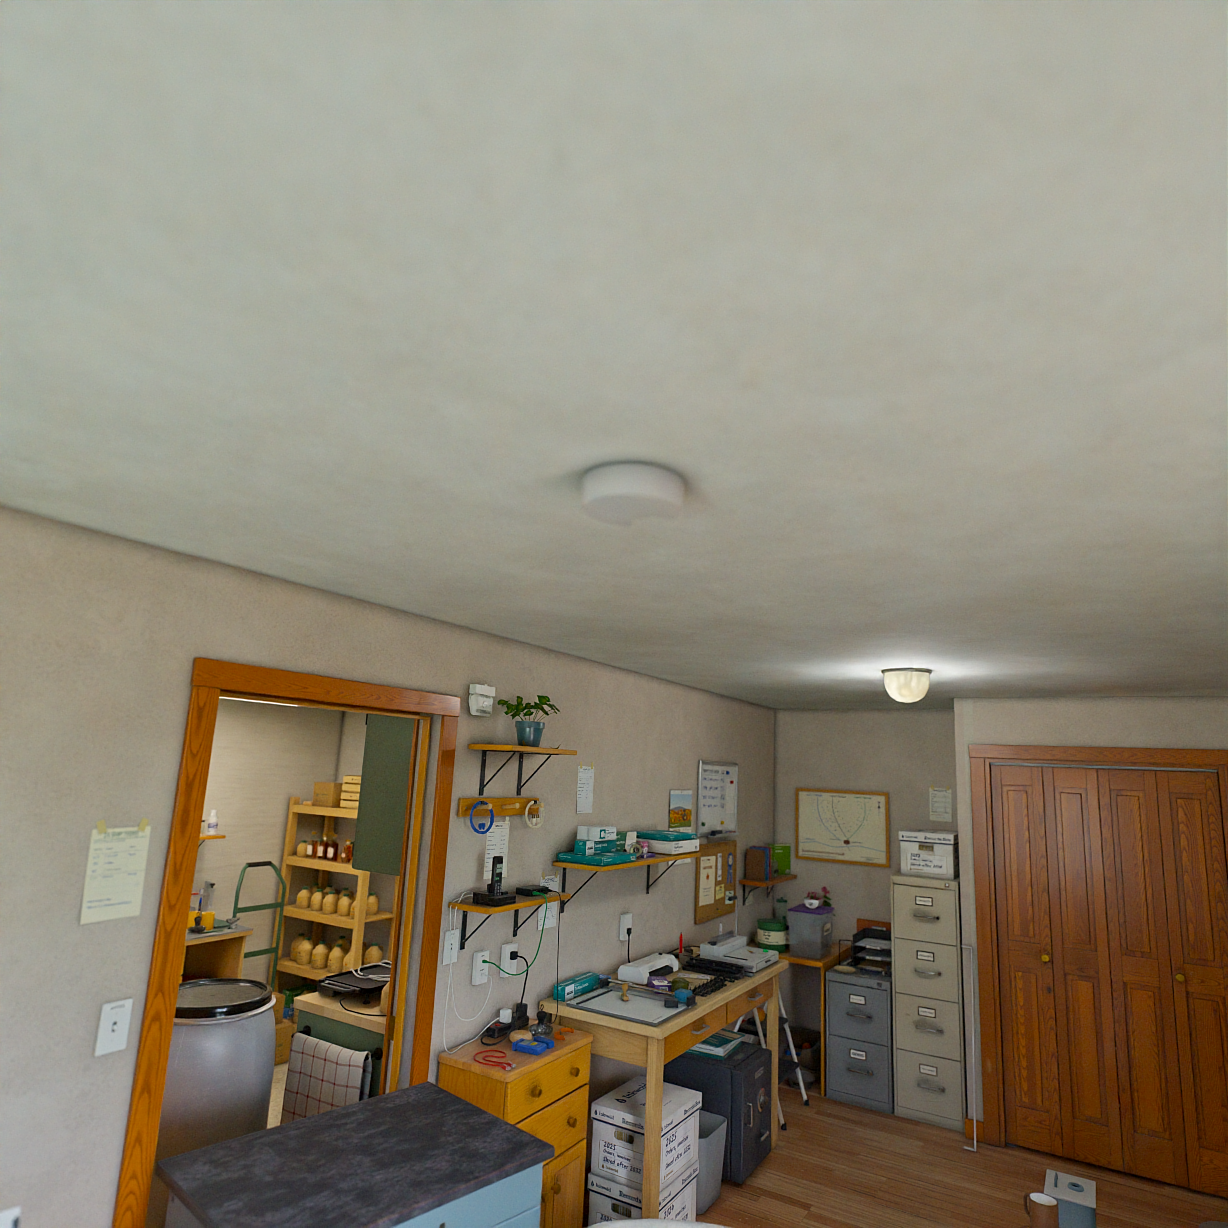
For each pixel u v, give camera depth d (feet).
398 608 9.062
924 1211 11.565
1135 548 5.592
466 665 10.101
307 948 17.341
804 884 18.722
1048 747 14.488
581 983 11.296
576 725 12.180
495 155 2.265
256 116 2.167
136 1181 6.313
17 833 5.801
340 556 6.849
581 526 5.685
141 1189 6.342
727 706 17.294
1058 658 10.349
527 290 2.900
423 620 9.489
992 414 3.691
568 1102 9.593
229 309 3.116
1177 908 13.247
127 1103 6.341
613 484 4.434
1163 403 3.512
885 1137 13.925
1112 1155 13.081
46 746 5.994
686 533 5.733
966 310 2.896
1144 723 13.863
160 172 2.394
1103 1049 13.430
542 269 2.774
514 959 10.343
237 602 7.416
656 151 2.223
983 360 3.229
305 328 3.228
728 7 1.797
